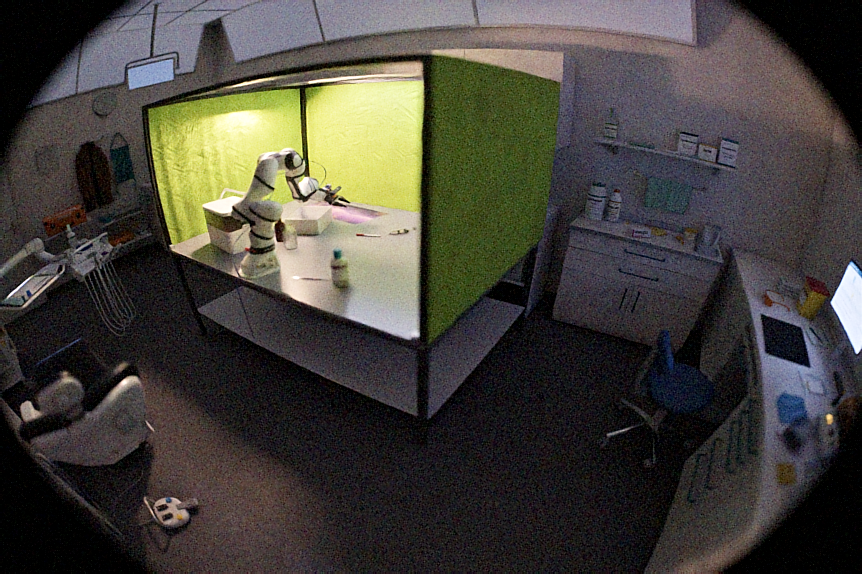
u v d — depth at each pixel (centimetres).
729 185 192.6
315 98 248.9
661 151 191.5
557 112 181.4
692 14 134.4
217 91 375.7
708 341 205.3
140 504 117.4
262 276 176.2
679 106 184.6
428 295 123.9
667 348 138.4
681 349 240.1
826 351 106.8
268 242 175.7
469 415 194.8
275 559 108.4
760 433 80.4
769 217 185.5
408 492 149.4
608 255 225.3
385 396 178.7
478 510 140.2
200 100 186.0
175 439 161.6
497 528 130.6
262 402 195.9
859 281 88.5
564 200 259.7
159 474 138.0
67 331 232.6
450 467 163.3
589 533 123.2
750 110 158.9
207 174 215.2
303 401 199.5
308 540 120.6
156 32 249.4
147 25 224.0
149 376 202.9
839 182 128.5
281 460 160.8
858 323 83.1
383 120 235.1
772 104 147.3
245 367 221.4
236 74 347.0
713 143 185.2
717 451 109.5
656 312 225.0
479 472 160.4
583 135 228.6
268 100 229.5
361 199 277.2
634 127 208.1
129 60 251.2
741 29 128.2
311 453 167.0
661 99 188.4
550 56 182.3
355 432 181.8
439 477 157.8
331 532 126.1
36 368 126.2
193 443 161.7
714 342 190.3
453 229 121.1
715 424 173.1
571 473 156.6
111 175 312.1
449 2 203.5
